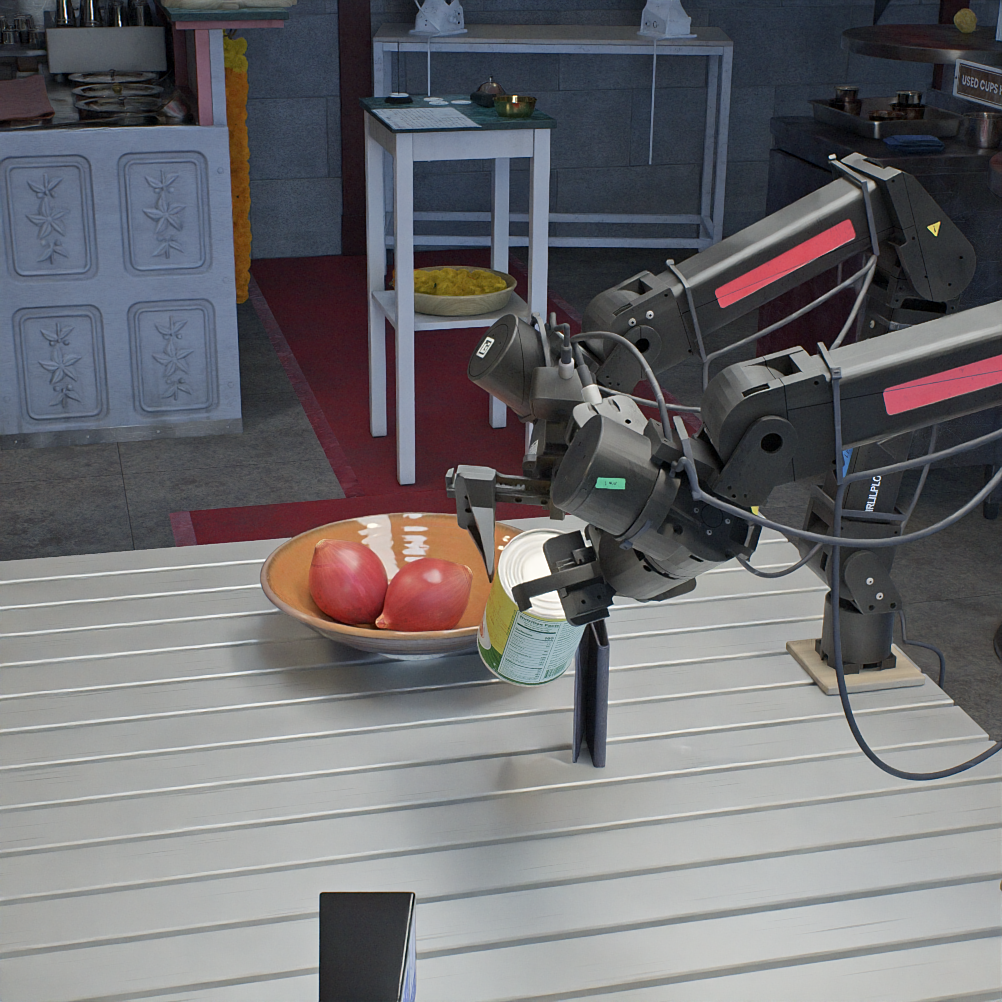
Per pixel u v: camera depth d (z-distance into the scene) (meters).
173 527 4.164
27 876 1.228
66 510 4.261
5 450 4.660
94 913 1.187
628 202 7.022
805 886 1.227
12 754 1.387
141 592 1.680
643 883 1.228
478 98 4.330
